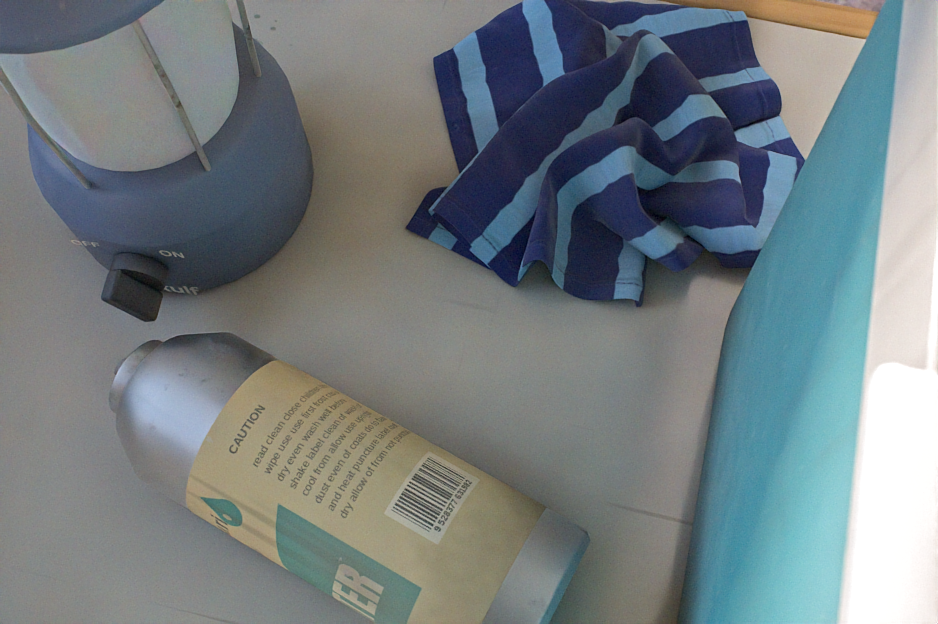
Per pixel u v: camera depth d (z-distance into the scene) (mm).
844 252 248
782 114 498
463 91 504
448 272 468
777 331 317
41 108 353
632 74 477
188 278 448
